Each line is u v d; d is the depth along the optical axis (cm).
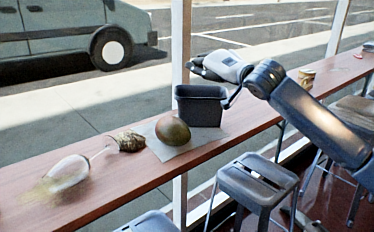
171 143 88.1
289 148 251.8
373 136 172.2
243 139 104.3
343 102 184.1
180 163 85.3
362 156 60.3
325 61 203.3
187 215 176.7
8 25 379.2
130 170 81.5
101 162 84.7
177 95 104.2
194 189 206.9
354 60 208.4
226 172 130.8
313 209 210.9
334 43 227.0
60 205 68.3
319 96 141.1
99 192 72.8
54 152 88.8
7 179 76.5
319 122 62.2
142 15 511.0
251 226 194.6
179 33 113.9
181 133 87.5
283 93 63.4
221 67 76.4
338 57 215.7
